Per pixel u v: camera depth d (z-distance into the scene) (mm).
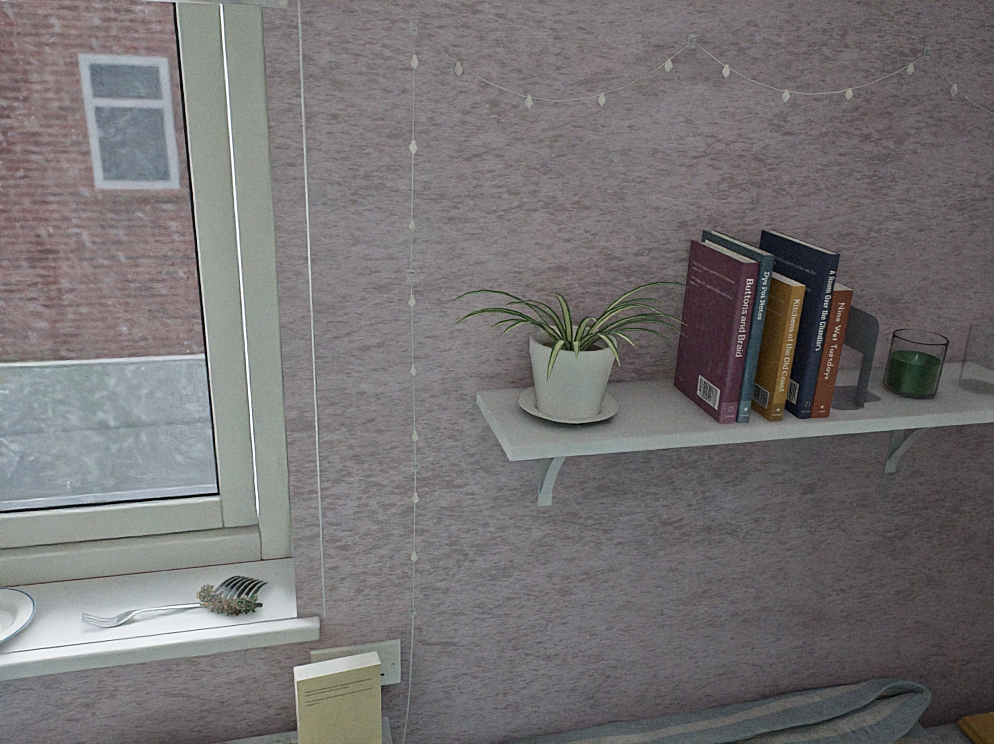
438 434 1263
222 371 1341
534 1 1077
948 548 1630
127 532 1397
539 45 1098
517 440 1090
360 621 1348
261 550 1450
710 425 1161
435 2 1047
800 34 1182
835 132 1250
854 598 1614
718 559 1492
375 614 1350
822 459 1470
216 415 1364
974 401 1288
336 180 1094
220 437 1379
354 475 1252
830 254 1110
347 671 1234
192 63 1174
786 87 1205
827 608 1605
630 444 1117
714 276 1159
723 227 1260
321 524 1210
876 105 1251
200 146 1215
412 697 1429
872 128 1263
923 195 1328
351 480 1254
